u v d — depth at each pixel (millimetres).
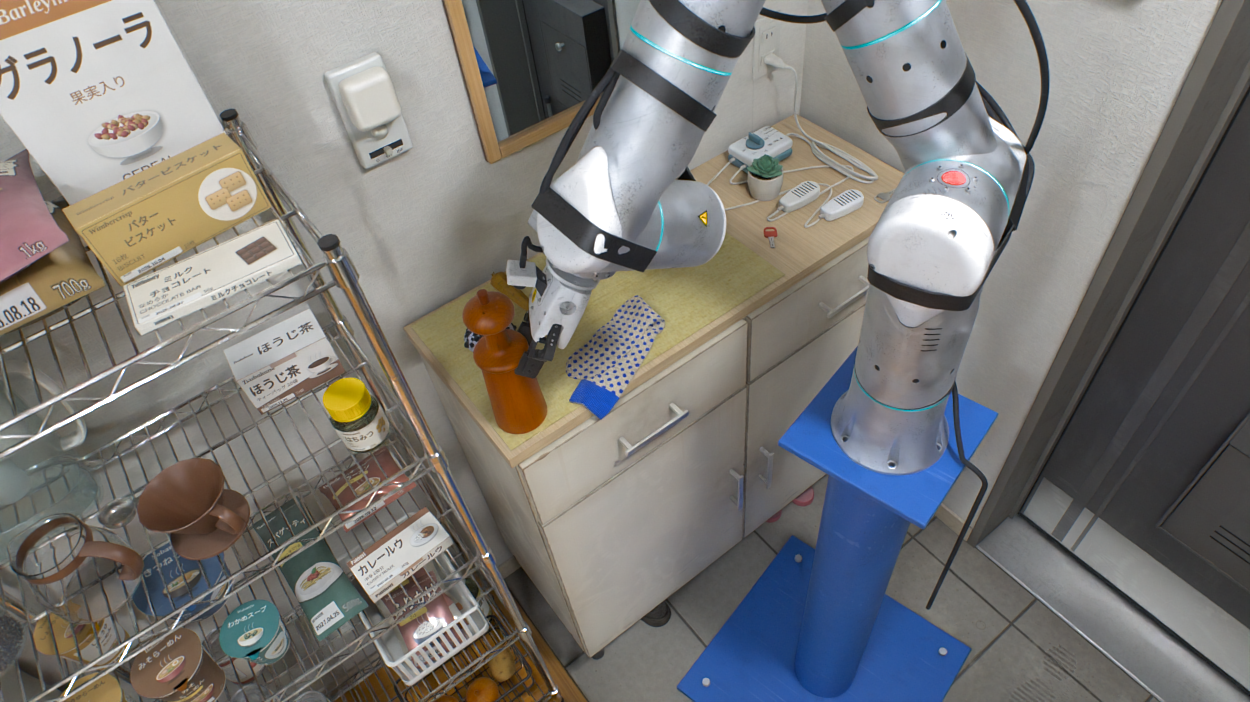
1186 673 1757
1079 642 1828
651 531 1569
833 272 1414
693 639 1914
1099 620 1853
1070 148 1235
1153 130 1116
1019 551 1984
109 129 805
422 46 1099
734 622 1918
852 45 761
